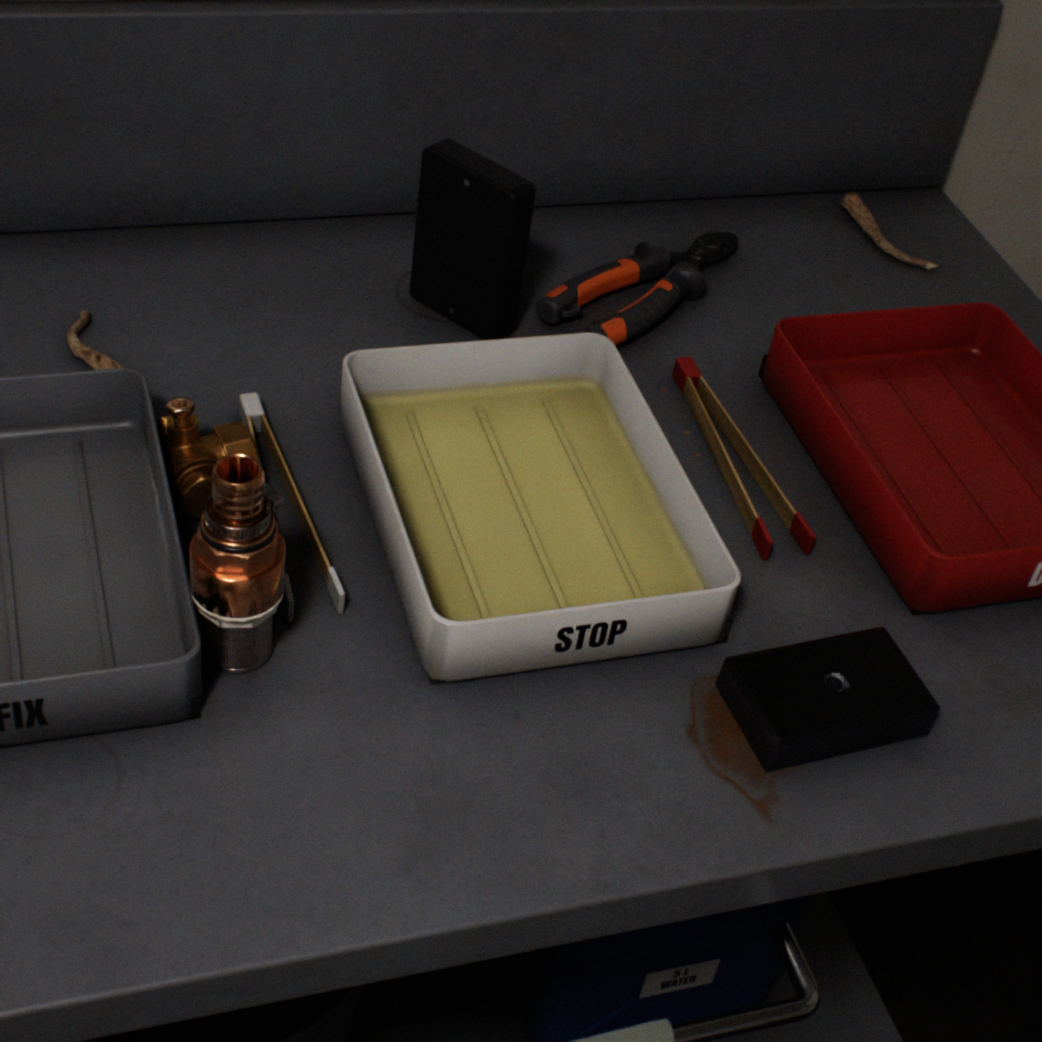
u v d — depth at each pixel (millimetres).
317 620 851
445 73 1094
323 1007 1396
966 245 1237
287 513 910
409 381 981
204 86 1047
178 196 1097
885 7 1164
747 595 909
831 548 949
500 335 1055
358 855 743
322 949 704
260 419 951
